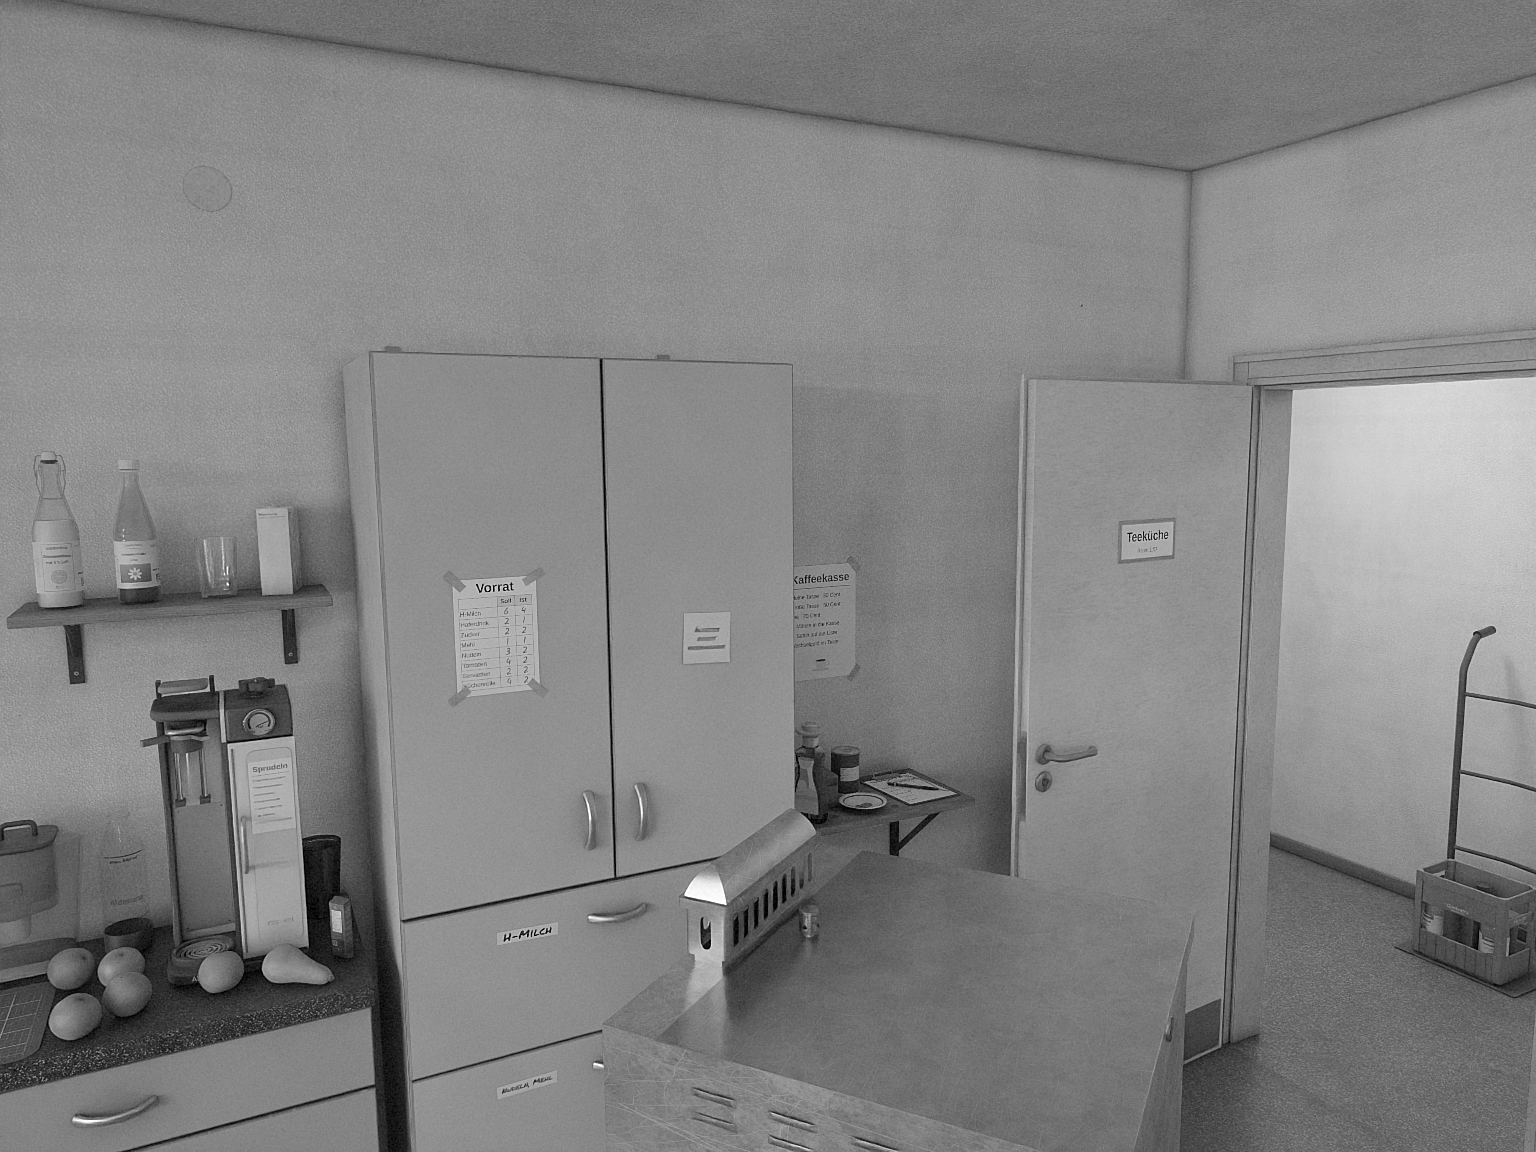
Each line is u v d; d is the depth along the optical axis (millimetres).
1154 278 3157
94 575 2016
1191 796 3040
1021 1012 1526
